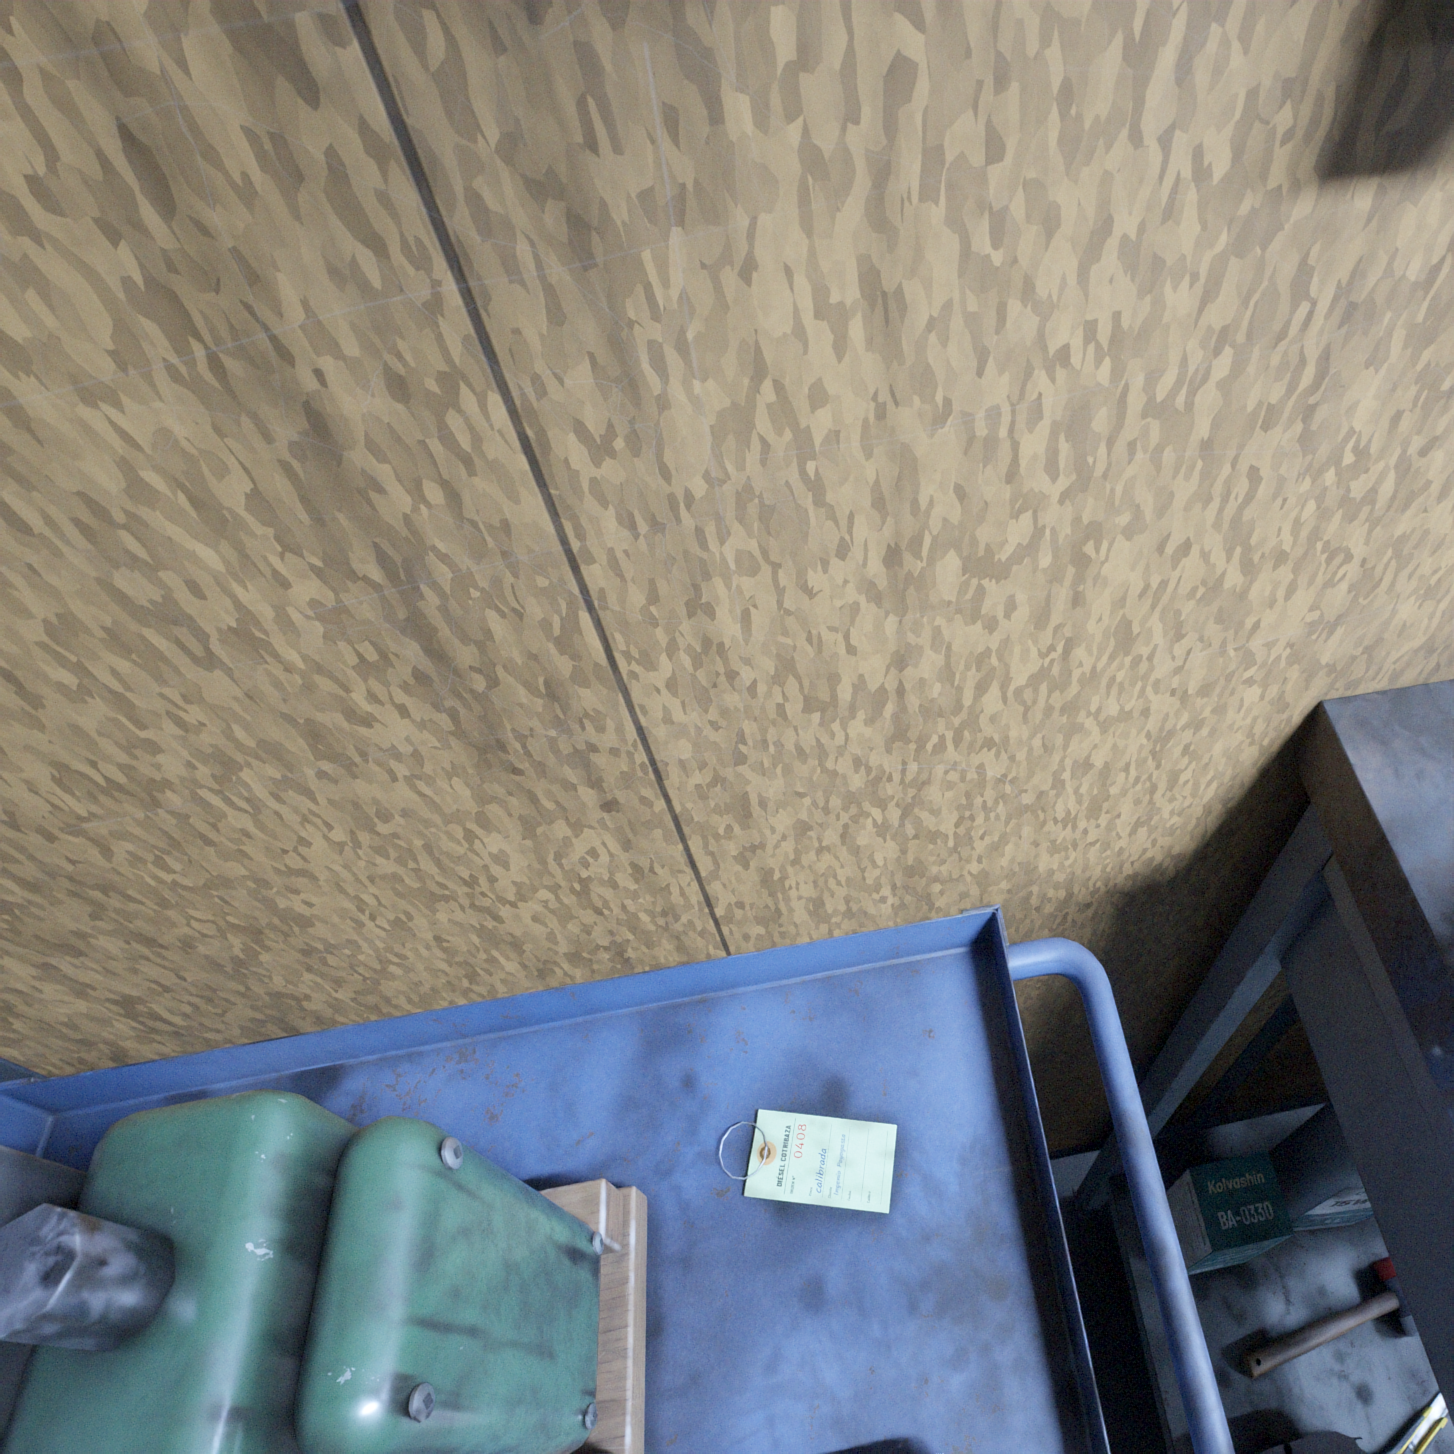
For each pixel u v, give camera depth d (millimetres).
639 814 416
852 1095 448
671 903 483
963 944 486
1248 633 396
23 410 232
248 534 271
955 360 270
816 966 473
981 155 228
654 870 455
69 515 256
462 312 234
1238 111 231
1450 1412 466
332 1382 186
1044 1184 412
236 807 362
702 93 207
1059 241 248
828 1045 461
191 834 370
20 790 334
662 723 371
